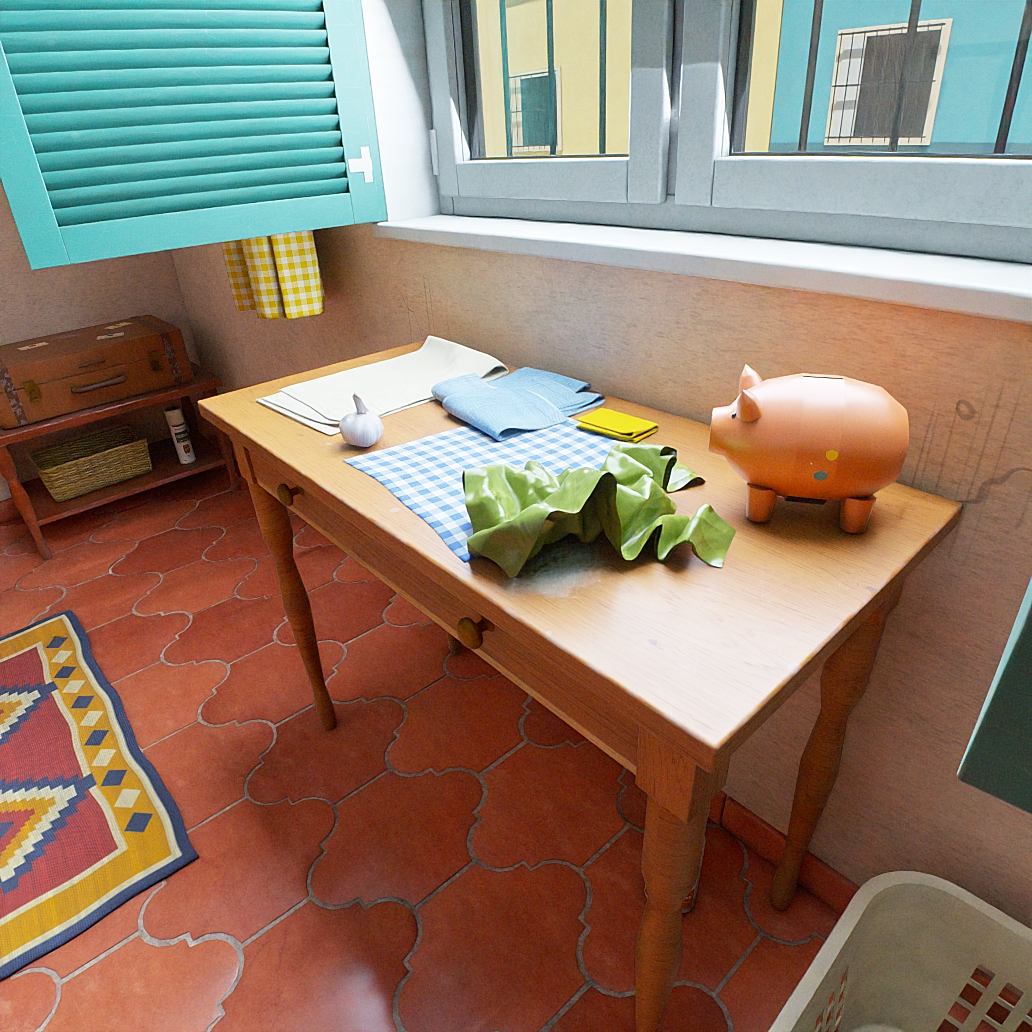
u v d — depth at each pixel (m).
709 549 0.611
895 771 0.886
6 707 1.542
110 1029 0.946
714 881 1.115
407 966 1.022
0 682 1.621
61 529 2.316
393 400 1.017
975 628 0.736
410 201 1.328
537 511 0.566
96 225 1.014
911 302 0.645
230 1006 0.974
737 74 0.841
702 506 0.611
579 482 0.594
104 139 0.983
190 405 2.637
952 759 0.815
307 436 0.930
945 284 0.616
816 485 0.617
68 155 0.960
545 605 0.571
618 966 1.005
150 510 2.408
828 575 0.587
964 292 0.606
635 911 1.079
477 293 1.188
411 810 1.269
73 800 1.306
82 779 1.352
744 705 0.460
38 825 1.256
